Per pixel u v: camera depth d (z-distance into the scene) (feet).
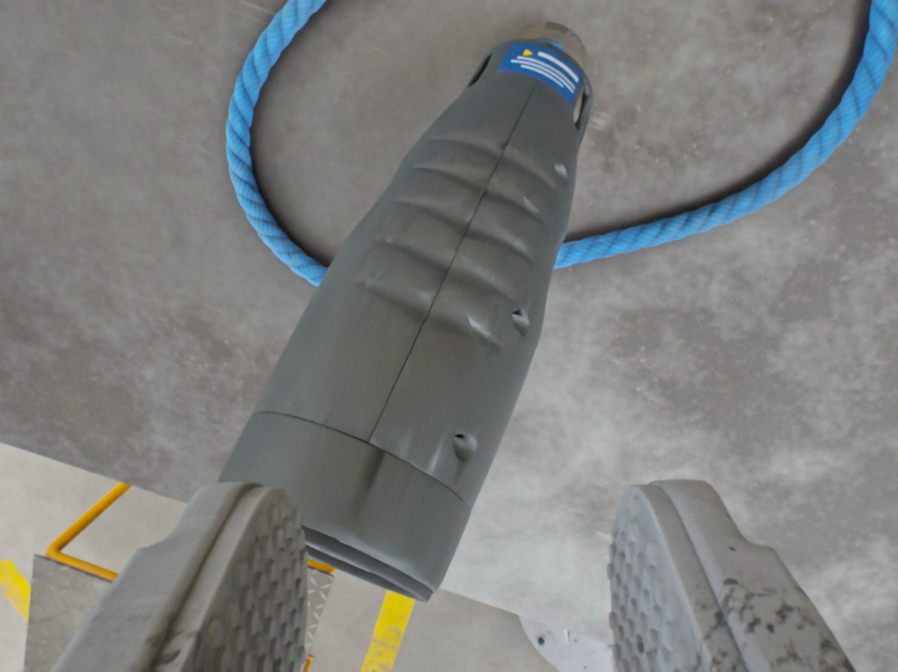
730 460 1.132
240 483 0.287
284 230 1.101
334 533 0.494
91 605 3.783
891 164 0.936
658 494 0.267
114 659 0.197
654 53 0.929
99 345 1.233
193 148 1.074
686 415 1.115
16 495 5.306
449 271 0.599
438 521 0.542
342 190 1.063
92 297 1.199
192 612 0.217
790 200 0.972
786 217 0.981
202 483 1.313
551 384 1.130
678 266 1.029
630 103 0.956
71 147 1.103
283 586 0.298
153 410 1.268
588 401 1.131
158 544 0.246
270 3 0.979
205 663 0.213
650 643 0.250
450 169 0.661
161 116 1.063
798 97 0.923
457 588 1.314
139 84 1.049
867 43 0.870
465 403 0.566
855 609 1.200
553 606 1.296
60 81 1.066
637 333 1.076
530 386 1.137
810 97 0.921
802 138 0.940
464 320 0.583
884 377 1.044
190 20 1.004
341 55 0.990
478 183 0.655
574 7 0.923
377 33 0.972
